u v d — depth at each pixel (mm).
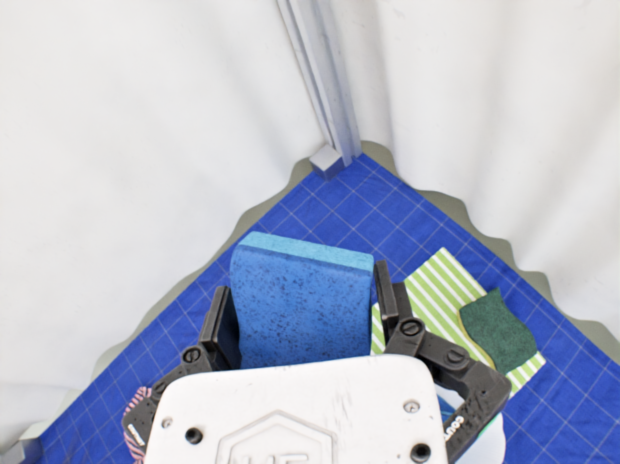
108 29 273
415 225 533
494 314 426
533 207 380
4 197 285
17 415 470
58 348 475
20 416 476
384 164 887
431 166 496
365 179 585
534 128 284
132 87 338
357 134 561
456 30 286
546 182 331
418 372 110
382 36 346
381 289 162
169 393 122
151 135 391
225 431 105
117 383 536
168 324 560
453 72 335
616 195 255
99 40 277
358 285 160
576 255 356
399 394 105
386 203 559
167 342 547
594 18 175
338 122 509
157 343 550
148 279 531
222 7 348
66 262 401
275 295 169
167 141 416
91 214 381
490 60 284
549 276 443
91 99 306
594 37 184
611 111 197
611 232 277
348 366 118
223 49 383
